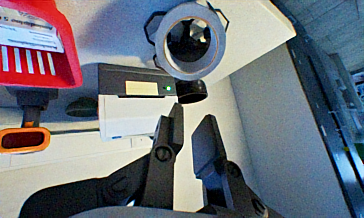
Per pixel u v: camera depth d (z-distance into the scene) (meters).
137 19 0.228
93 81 0.394
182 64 0.261
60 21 0.136
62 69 0.253
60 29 0.143
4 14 0.181
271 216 0.076
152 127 0.366
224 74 0.491
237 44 0.335
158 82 0.367
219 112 1.093
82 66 0.321
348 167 0.896
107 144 0.570
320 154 0.809
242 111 1.219
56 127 0.530
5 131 0.267
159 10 0.219
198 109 0.975
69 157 0.494
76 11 0.200
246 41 0.330
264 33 0.312
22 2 0.115
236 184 0.072
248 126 1.174
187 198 0.747
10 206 0.422
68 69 0.254
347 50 2.507
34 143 0.291
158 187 0.055
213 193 0.085
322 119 0.863
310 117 0.845
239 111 1.243
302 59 1.026
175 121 0.085
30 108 0.346
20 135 0.282
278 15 0.284
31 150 0.283
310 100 0.850
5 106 0.456
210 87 1.117
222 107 1.132
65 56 0.253
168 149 0.072
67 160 0.489
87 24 0.222
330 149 0.781
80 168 0.536
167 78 0.384
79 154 0.512
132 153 0.655
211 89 1.117
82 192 0.050
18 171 0.449
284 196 0.960
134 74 0.342
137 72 0.348
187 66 0.258
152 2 0.205
